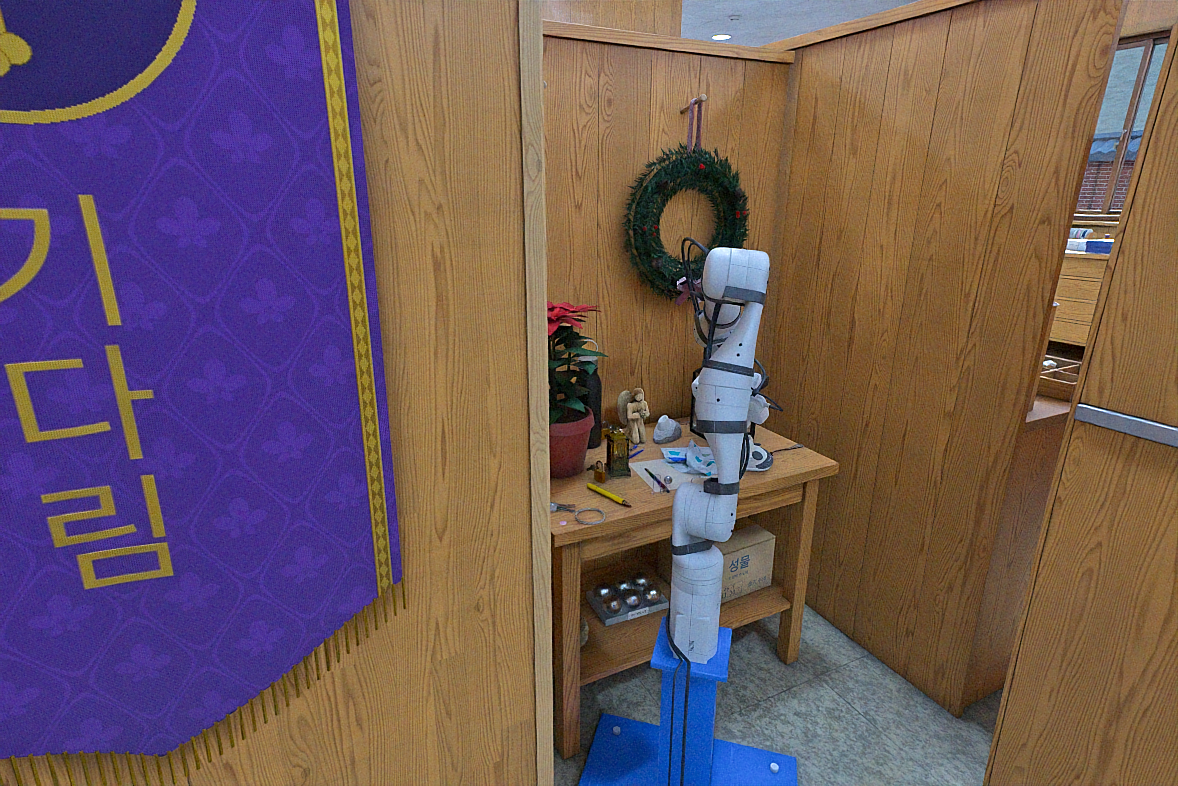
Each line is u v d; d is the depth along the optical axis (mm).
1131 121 4540
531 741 953
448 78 654
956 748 1568
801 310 1928
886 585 1788
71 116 509
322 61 572
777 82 1820
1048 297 1329
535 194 724
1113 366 1117
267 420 622
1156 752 1148
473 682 875
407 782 870
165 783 720
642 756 1514
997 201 1392
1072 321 4336
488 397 770
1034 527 1598
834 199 1768
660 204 1656
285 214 585
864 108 1651
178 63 522
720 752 1527
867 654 1870
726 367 1080
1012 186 1362
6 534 566
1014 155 1352
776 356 2049
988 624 1626
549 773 982
